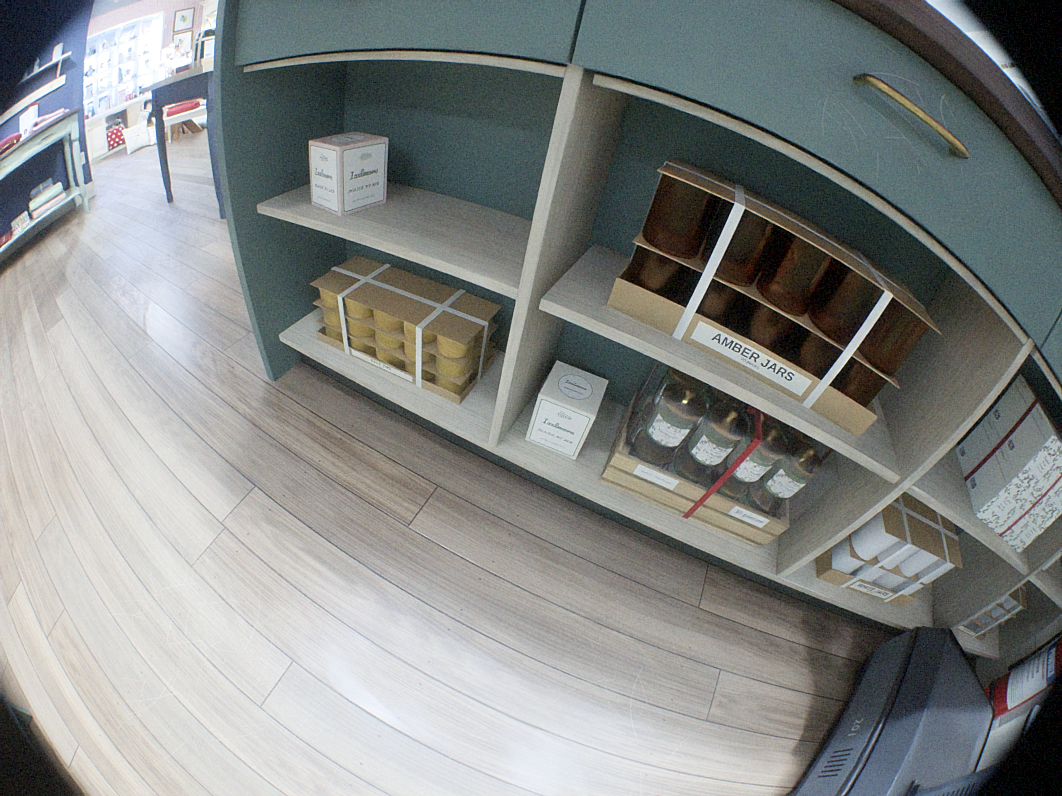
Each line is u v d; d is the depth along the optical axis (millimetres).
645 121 496
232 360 906
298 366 935
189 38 3034
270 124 529
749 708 548
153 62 2718
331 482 746
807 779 386
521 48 287
